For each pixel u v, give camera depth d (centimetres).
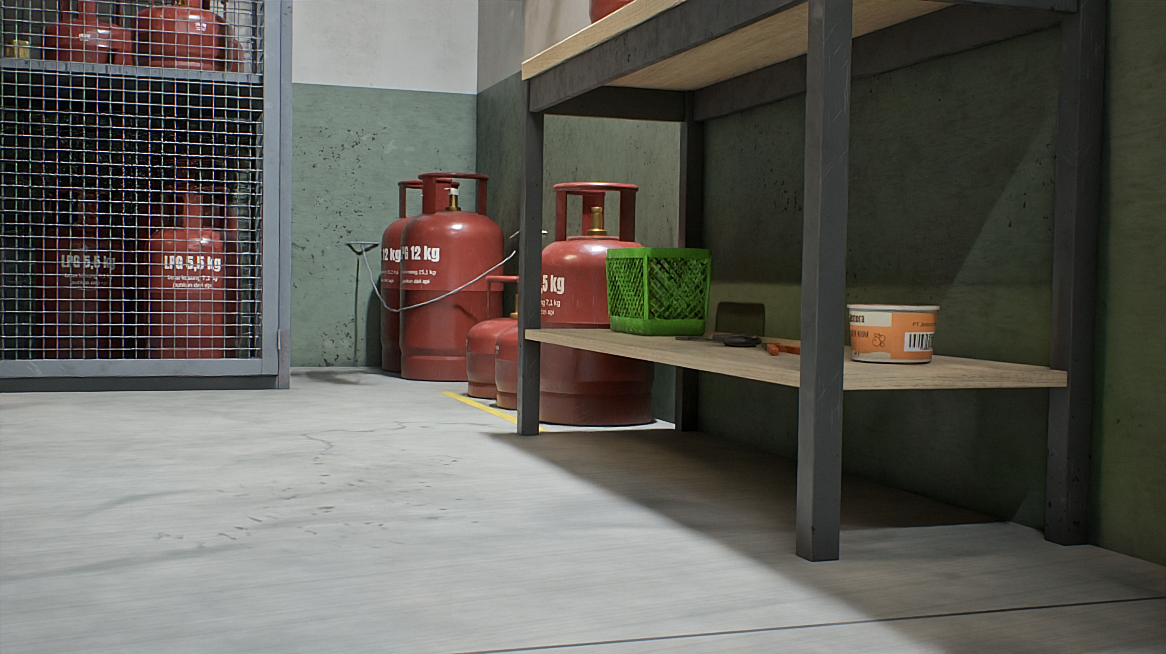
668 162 268.5
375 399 307.5
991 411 165.6
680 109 250.7
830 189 135.2
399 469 197.0
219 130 399.8
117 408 277.8
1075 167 145.3
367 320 417.2
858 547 144.5
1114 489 144.5
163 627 107.3
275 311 326.7
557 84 223.1
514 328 289.2
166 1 390.6
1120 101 143.7
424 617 111.8
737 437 236.8
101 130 388.7
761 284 227.7
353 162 413.5
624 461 209.7
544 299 260.9
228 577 125.3
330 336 413.6
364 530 149.5
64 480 181.5
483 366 311.3
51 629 106.2
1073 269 145.7
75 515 155.7
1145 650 105.3
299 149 407.9
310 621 109.9
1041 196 156.4
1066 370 146.6
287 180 327.9
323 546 140.3
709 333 235.6
